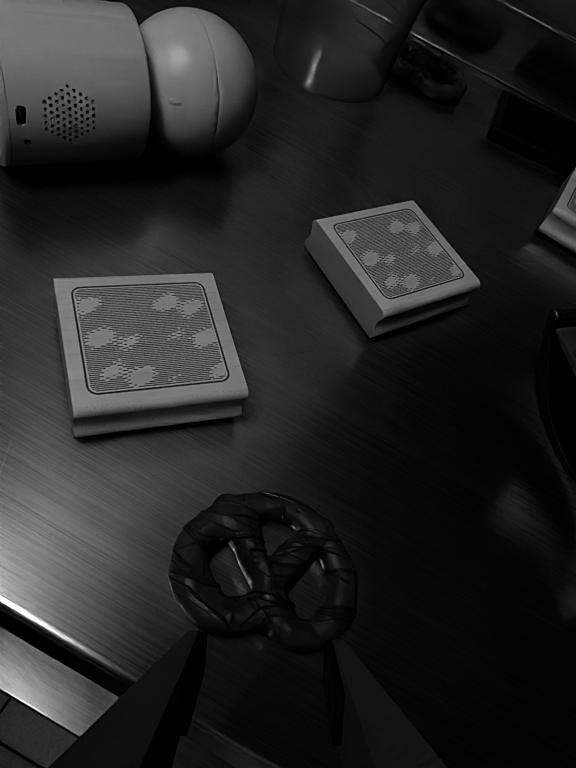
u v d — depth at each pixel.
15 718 0.958
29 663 0.810
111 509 0.273
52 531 0.261
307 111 0.479
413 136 0.501
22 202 0.353
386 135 0.491
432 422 0.348
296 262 0.387
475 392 0.369
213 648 0.253
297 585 0.277
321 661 0.262
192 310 0.310
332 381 0.344
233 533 0.268
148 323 0.298
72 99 0.322
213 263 0.367
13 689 0.790
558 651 0.294
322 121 0.477
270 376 0.335
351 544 0.295
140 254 0.356
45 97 0.315
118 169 0.388
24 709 0.968
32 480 0.270
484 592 0.300
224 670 0.250
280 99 0.478
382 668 0.268
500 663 0.283
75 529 0.264
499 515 0.326
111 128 0.341
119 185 0.381
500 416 0.364
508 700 0.275
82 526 0.265
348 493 0.309
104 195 0.373
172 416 0.292
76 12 0.322
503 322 0.409
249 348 0.341
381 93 0.523
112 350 0.284
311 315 0.366
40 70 0.310
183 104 0.353
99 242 0.352
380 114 0.505
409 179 0.467
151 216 0.374
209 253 0.371
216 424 0.310
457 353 0.382
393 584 0.290
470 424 0.355
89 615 0.248
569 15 0.562
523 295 0.430
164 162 0.403
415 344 0.377
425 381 0.363
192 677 0.141
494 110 0.551
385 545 0.299
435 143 0.504
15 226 0.342
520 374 0.387
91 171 0.381
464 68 0.589
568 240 0.462
